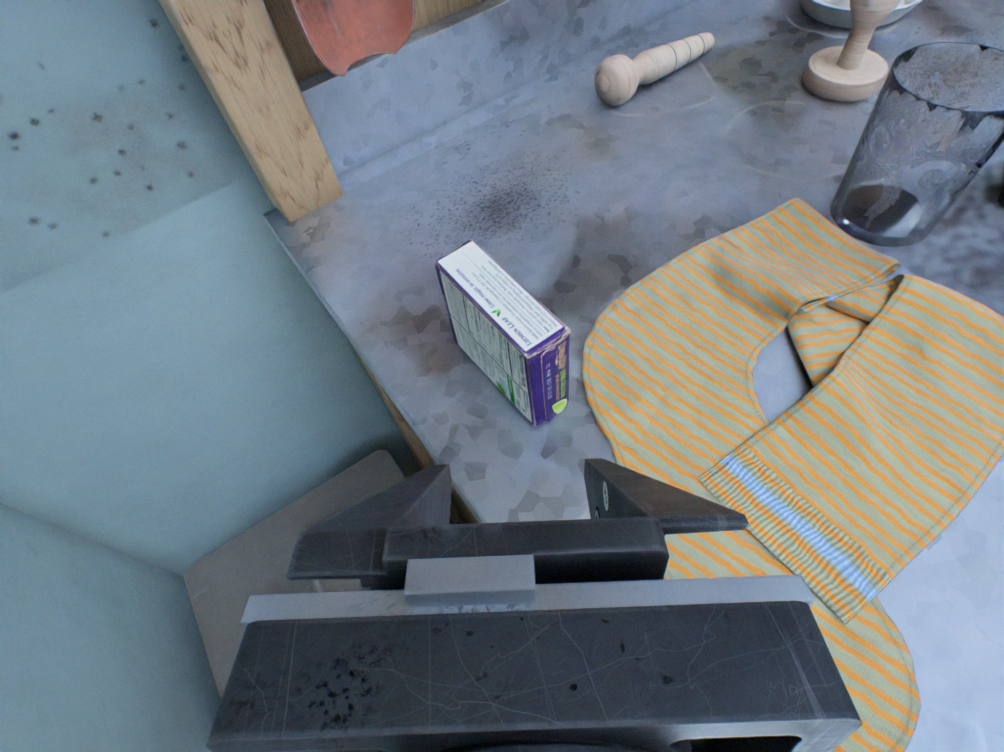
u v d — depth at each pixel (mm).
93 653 533
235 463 705
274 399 671
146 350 526
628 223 403
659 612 93
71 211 413
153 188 436
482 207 429
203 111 421
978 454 278
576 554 97
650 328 345
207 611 709
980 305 309
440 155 472
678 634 90
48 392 496
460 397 334
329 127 438
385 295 388
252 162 415
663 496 127
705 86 488
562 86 512
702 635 89
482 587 93
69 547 598
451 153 472
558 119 483
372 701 84
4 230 396
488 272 289
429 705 83
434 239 414
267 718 83
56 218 410
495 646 89
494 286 284
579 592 96
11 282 420
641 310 353
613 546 97
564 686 84
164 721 569
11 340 448
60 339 471
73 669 497
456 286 287
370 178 464
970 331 305
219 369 592
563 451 308
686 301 353
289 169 413
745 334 335
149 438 597
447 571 95
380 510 125
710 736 84
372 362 356
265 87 366
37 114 364
